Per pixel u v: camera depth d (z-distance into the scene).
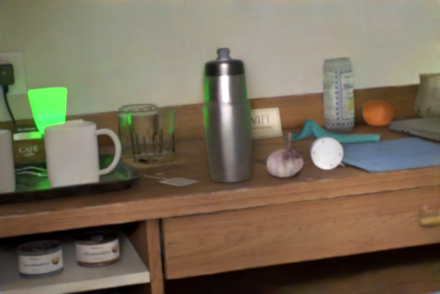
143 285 1.433
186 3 1.817
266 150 1.651
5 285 1.337
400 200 1.421
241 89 1.368
